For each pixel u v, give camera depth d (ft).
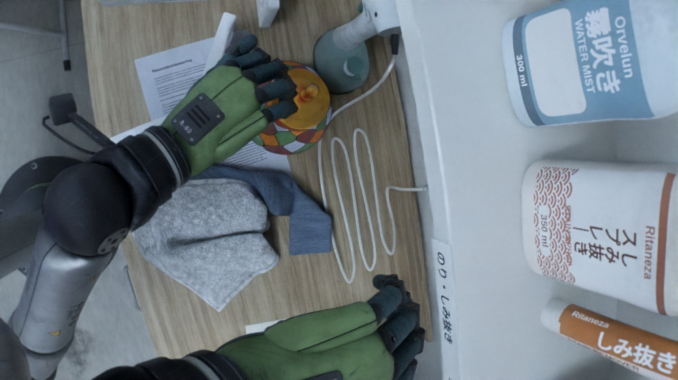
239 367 0.488
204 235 1.974
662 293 0.482
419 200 2.309
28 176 3.843
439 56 0.720
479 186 0.766
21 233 2.803
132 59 1.847
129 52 1.839
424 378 2.684
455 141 0.739
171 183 0.930
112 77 1.817
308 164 2.202
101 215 0.760
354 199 2.286
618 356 0.640
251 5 2.046
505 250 0.802
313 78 1.679
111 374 0.368
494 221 0.785
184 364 0.454
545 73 0.662
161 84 1.908
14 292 3.912
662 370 0.544
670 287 0.467
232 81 1.030
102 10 1.771
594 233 0.610
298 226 2.158
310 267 2.233
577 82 0.597
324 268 2.262
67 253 0.803
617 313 1.054
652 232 0.491
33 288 0.862
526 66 0.704
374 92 2.320
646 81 0.470
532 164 0.798
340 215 2.281
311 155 2.205
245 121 1.037
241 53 1.174
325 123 1.909
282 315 2.187
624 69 0.498
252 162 2.094
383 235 2.383
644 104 0.489
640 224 0.513
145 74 1.876
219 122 0.999
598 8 0.519
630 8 0.462
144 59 1.869
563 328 0.785
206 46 1.977
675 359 0.521
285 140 1.823
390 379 0.621
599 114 0.587
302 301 2.225
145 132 0.926
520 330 0.840
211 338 2.050
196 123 0.981
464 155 0.748
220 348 0.528
